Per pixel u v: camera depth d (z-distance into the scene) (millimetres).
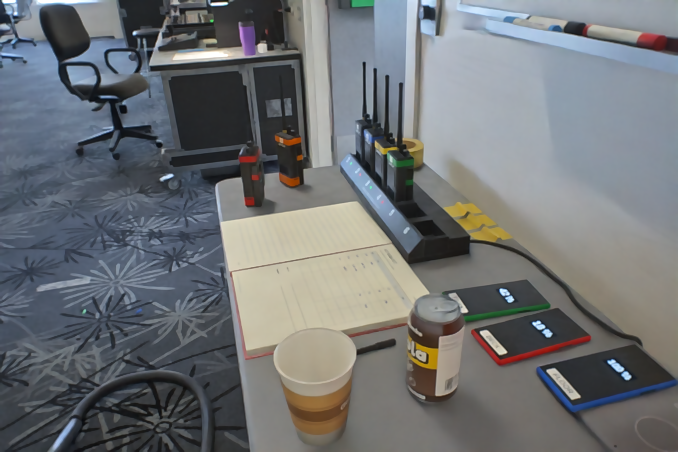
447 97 1259
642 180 717
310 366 614
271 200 1181
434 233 974
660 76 663
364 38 2765
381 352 720
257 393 661
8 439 1521
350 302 803
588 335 721
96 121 4546
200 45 3277
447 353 588
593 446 573
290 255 940
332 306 796
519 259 922
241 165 1104
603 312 835
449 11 1183
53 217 2847
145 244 2539
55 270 2353
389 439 591
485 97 1087
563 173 879
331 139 3028
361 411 629
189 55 2921
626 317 787
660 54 556
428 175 1280
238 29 3112
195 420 1559
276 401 648
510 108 1003
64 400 1649
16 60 7650
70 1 9508
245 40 2809
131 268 2345
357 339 746
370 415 623
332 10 2658
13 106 5140
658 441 563
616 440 566
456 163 1266
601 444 575
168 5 7413
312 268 894
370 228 1027
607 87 753
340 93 2868
